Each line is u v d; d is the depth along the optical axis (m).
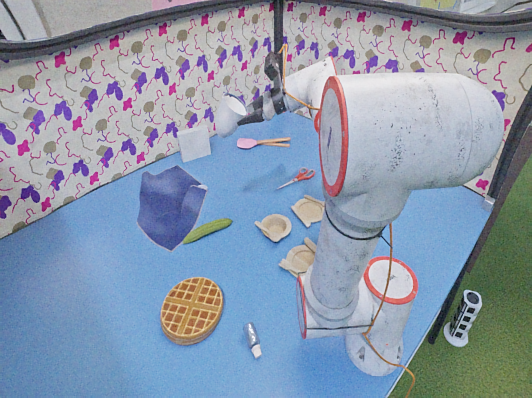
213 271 0.980
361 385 0.708
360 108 0.297
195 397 0.703
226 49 1.571
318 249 0.518
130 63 1.274
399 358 0.721
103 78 1.220
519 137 1.003
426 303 0.861
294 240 1.068
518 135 1.003
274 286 0.927
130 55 1.262
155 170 1.451
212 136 1.795
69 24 1.110
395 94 0.302
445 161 0.310
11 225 1.149
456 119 0.298
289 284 0.930
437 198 1.210
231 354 0.778
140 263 1.019
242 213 1.189
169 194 1.291
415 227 1.093
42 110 1.091
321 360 0.758
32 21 1.023
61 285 0.955
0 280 0.976
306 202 1.210
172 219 1.177
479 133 0.300
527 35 0.953
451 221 1.107
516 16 0.919
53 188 1.230
